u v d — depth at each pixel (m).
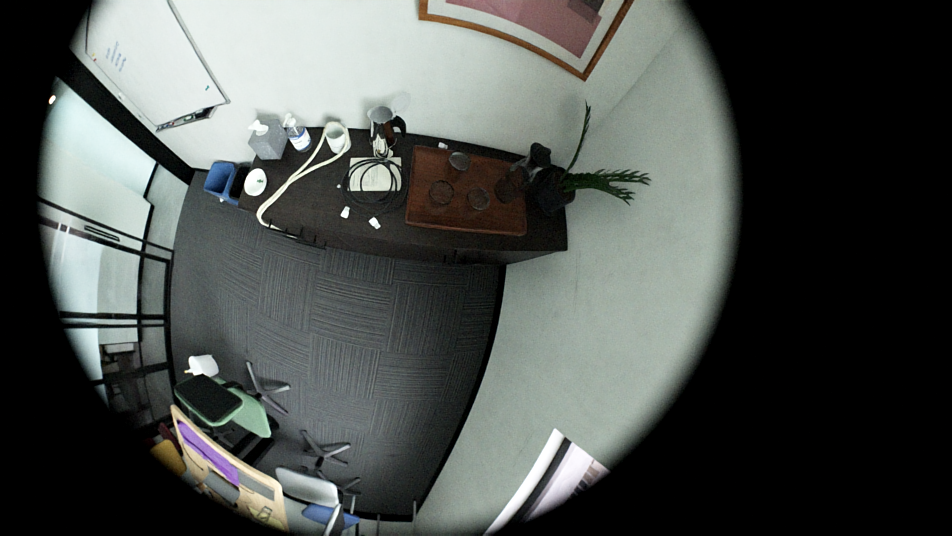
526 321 0.731
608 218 0.377
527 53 0.348
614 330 0.189
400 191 0.692
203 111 0.615
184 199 1.505
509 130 0.652
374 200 0.673
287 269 1.284
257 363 0.922
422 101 0.630
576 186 0.468
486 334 1.071
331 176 0.725
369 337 1.108
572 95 0.390
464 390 0.872
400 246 0.765
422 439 0.638
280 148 0.749
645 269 0.160
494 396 0.601
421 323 1.145
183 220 1.401
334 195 0.697
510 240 0.623
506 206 0.663
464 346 1.049
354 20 0.372
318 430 0.659
